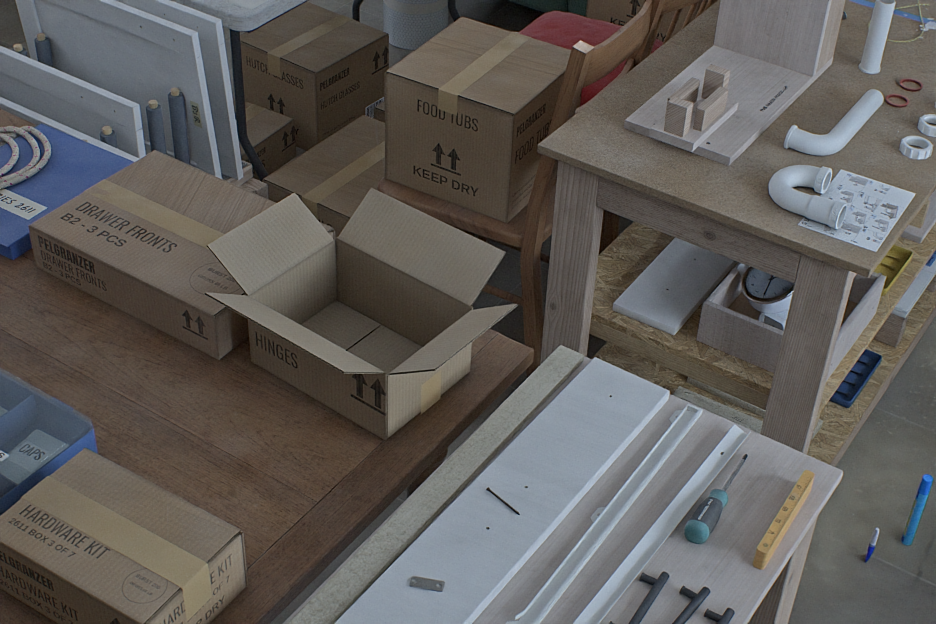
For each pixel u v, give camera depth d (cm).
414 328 223.4
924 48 292.5
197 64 295.0
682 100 251.5
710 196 244.8
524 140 298.9
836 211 235.5
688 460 200.8
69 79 293.3
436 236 219.0
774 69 278.9
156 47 300.7
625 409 206.1
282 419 210.3
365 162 351.8
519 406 206.7
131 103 286.4
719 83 261.2
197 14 297.5
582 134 259.8
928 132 263.6
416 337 224.2
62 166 256.9
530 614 177.4
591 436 201.2
